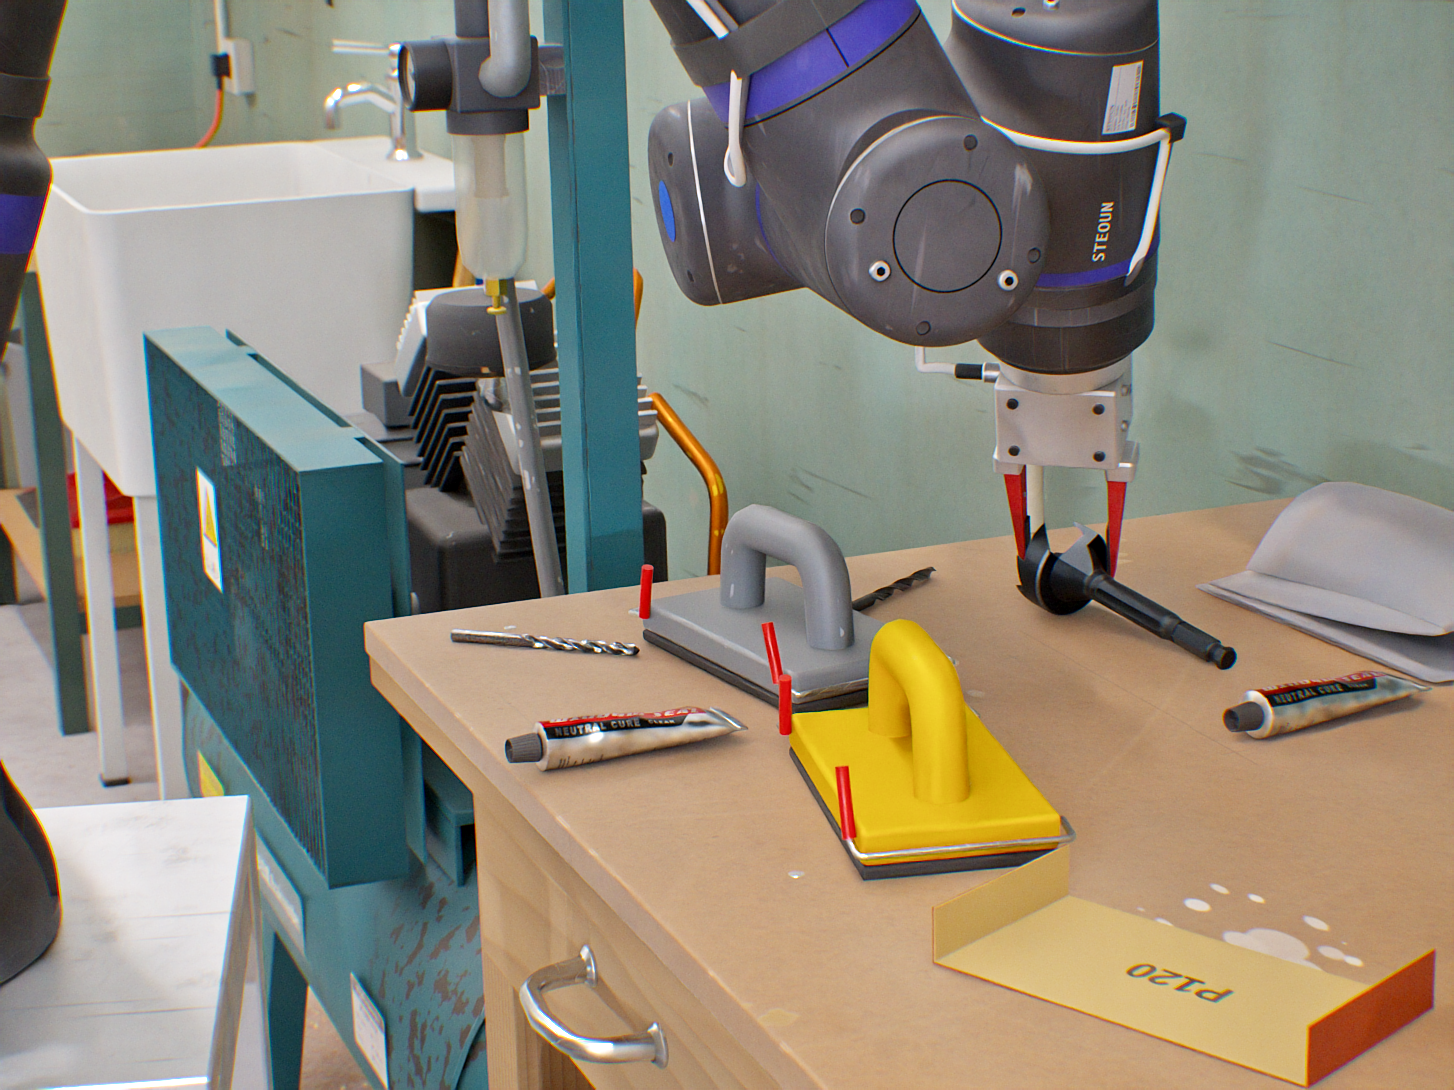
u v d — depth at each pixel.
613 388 1.743
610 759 1.297
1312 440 1.742
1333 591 1.477
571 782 1.267
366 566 2.015
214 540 2.323
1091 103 1.304
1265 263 1.768
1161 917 1.096
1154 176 1.347
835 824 1.192
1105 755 1.283
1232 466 1.835
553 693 1.396
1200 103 1.817
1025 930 1.084
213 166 3.680
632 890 1.139
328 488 1.990
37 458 3.896
